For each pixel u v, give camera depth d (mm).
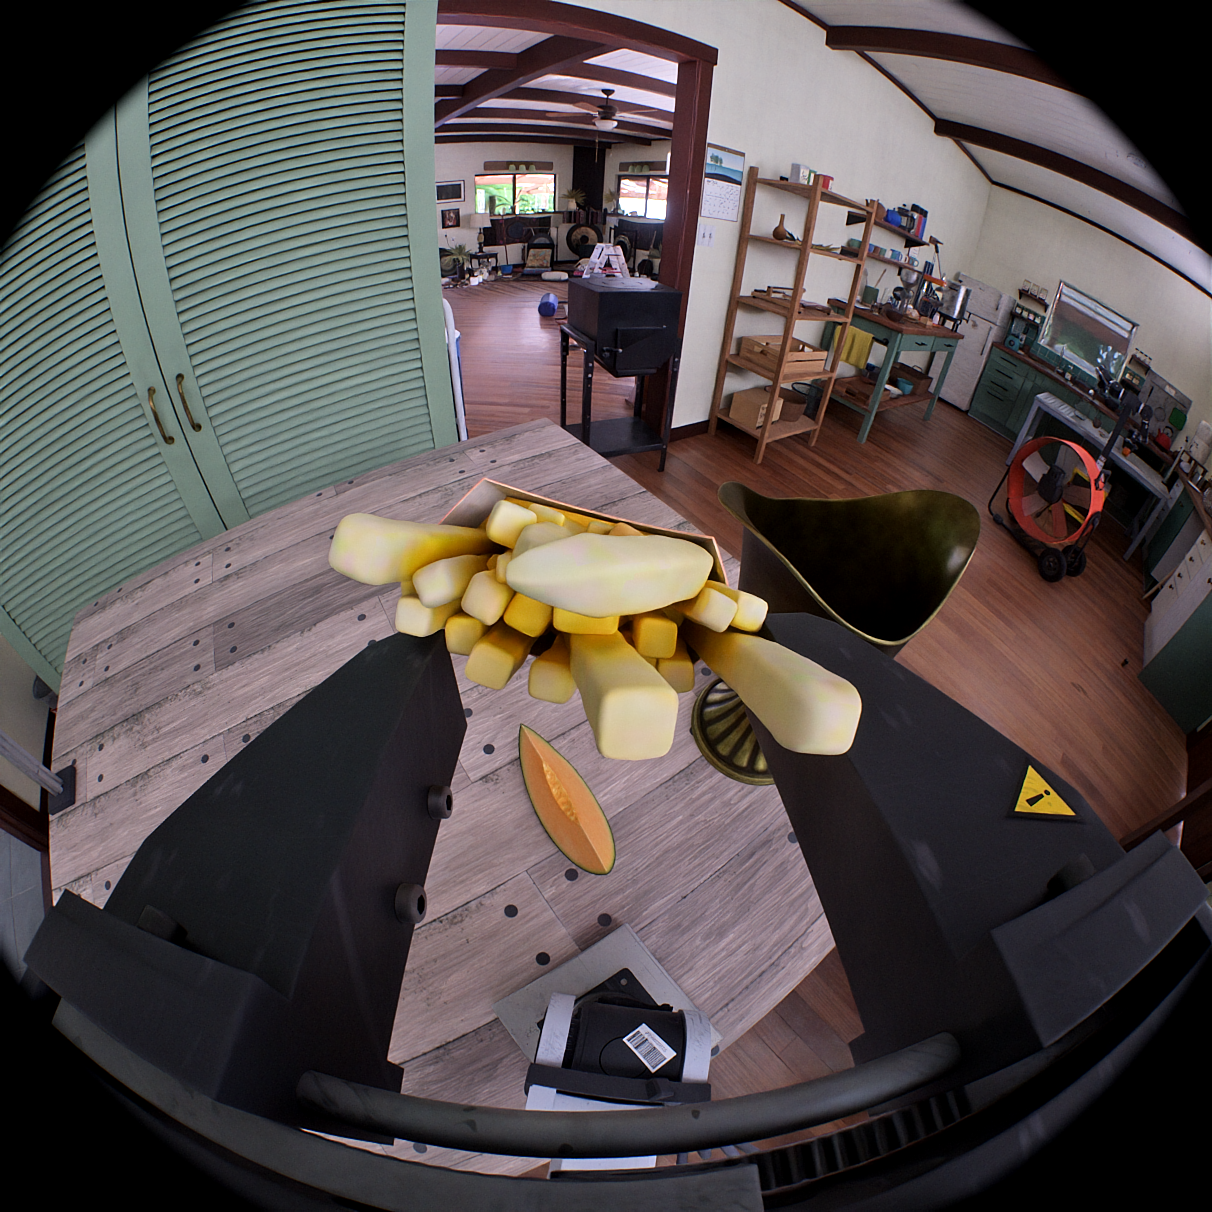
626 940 340
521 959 334
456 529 104
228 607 581
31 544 579
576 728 499
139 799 364
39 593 642
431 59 512
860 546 386
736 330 2404
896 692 67
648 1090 156
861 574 395
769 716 62
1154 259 1576
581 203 7505
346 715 67
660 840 418
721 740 474
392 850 57
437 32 1436
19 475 485
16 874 634
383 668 79
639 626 91
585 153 6744
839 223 2204
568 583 59
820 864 62
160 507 818
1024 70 559
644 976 318
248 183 521
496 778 453
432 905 359
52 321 391
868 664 75
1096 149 848
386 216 747
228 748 434
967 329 3492
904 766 53
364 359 948
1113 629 1852
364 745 61
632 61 2206
